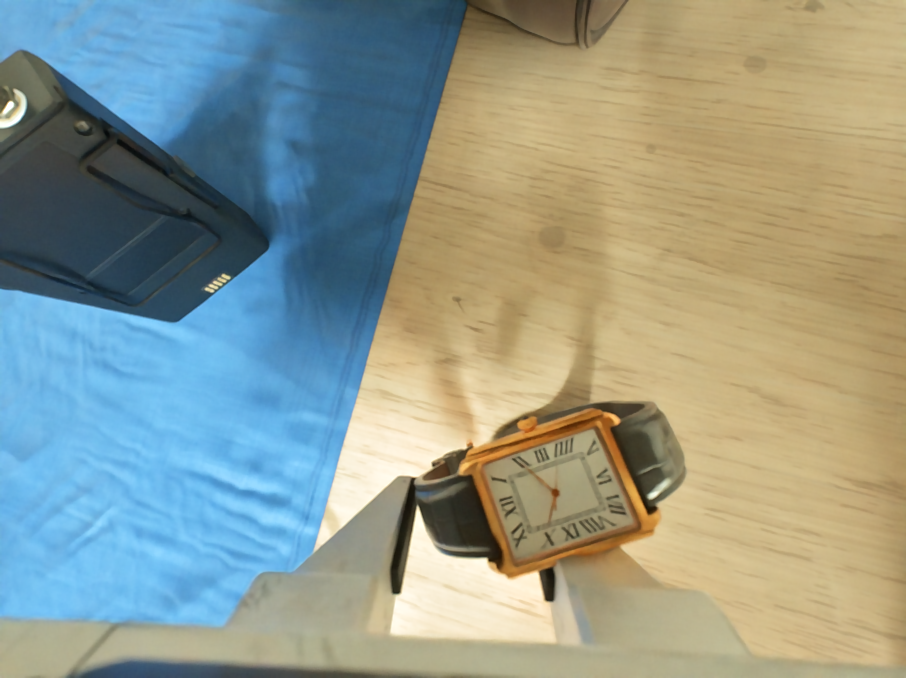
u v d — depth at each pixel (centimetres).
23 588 14.8
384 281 15.3
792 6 15.4
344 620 5.2
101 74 19.2
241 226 14.0
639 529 6.5
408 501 9.0
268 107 17.6
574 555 6.7
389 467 14.0
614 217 14.7
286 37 18.2
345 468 14.2
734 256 13.9
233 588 13.8
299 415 14.7
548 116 15.8
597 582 6.0
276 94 17.7
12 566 15.0
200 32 18.9
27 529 15.2
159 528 14.5
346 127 16.9
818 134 14.3
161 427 15.3
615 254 14.4
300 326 15.4
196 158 17.6
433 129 16.4
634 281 14.1
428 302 15.0
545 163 15.5
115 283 12.4
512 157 15.7
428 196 15.8
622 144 15.2
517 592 12.7
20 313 17.2
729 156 14.6
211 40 18.8
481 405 14.0
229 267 15.3
